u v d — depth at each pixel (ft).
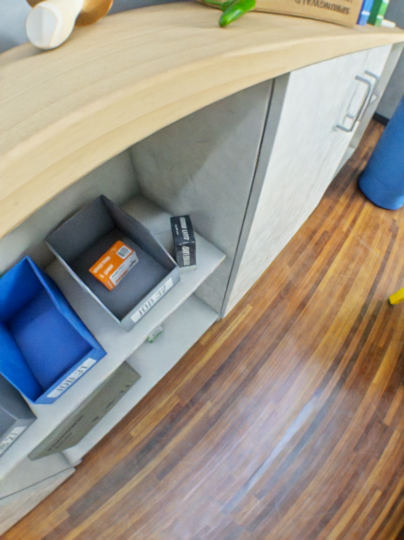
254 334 3.038
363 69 1.198
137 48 0.414
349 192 4.264
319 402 2.588
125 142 0.353
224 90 0.435
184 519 2.002
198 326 2.817
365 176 4.073
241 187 1.156
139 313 1.436
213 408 2.626
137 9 0.938
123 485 2.190
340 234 3.769
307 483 2.131
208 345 2.988
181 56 0.364
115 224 1.804
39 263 1.652
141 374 2.563
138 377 2.455
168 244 1.788
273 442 2.404
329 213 3.990
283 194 1.459
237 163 1.060
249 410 2.599
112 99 0.288
